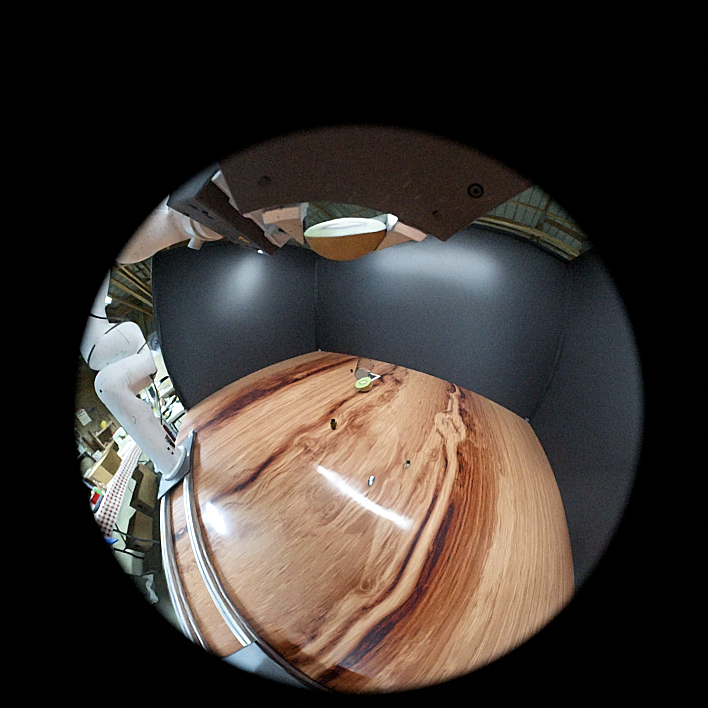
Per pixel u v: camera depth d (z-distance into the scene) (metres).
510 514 0.076
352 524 0.138
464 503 0.140
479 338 0.379
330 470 0.212
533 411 0.265
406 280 0.427
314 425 0.305
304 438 0.269
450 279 0.302
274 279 0.444
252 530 0.093
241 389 0.471
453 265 0.240
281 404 0.373
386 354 0.738
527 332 0.170
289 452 0.235
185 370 0.238
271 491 0.161
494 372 0.395
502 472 0.163
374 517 0.147
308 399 0.399
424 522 0.131
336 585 0.055
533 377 0.227
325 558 0.090
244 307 0.410
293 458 0.225
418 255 0.295
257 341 0.602
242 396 0.415
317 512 0.148
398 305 0.537
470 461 0.211
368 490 0.185
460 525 0.110
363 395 0.427
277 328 0.677
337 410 0.357
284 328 0.721
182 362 0.205
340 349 0.922
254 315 0.495
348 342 0.850
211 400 0.389
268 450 0.231
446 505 0.147
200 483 0.106
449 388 0.519
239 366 0.563
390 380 0.538
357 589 0.051
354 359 0.798
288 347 0.821
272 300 0.533
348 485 0.191
